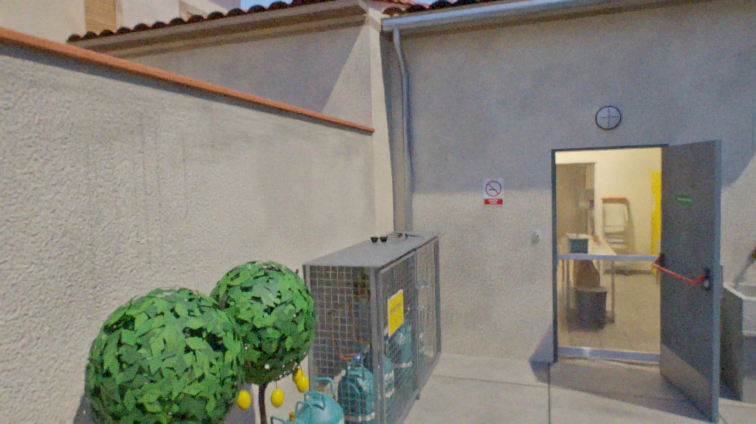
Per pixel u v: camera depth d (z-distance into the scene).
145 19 8.452
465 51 4.884
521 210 4.812
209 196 2.371
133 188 1.935
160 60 5.345
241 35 4.980
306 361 3.306
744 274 4.250
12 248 1.495
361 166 4.326
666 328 4.315
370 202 4.538
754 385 3.834
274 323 2.005
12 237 1.495
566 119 4.627
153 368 1.452
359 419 3.321
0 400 1.458
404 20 4.697
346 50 4.650
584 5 4.223
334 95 4.719
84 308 1.725
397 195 5.209
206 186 2.351
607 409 3.824
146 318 1.529
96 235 1.774
